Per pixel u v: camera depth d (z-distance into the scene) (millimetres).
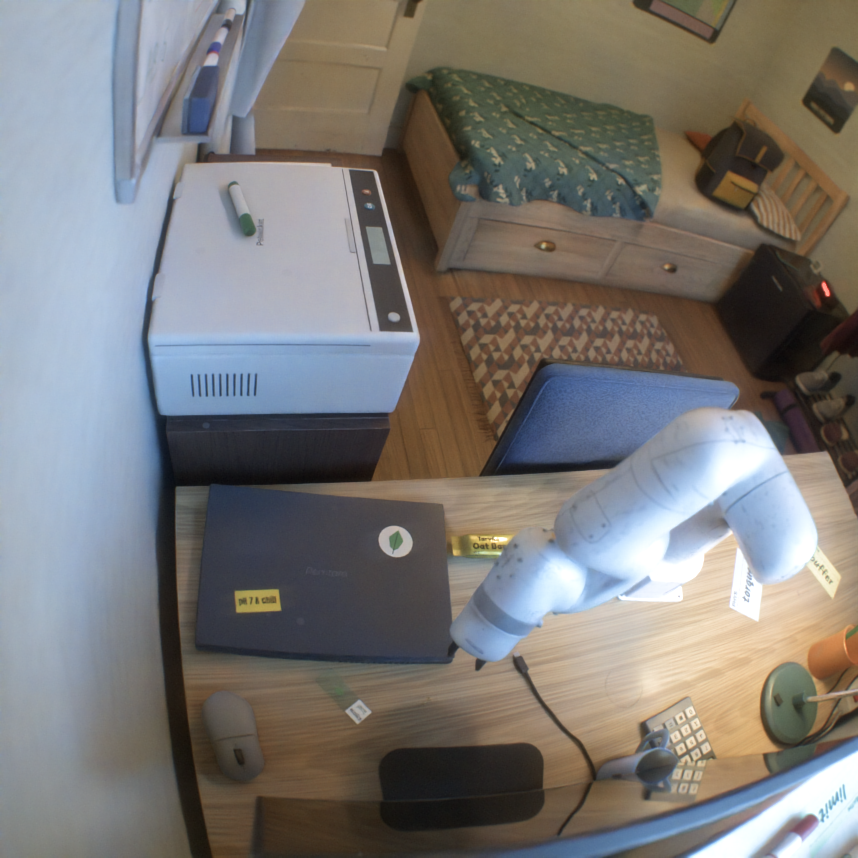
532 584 568
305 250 754
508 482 900
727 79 2633
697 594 870
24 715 186
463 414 1930
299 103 2399
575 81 2640
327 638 671
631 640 794
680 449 450
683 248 2426
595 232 2276
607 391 878
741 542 490
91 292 373
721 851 384
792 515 450
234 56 985
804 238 2592
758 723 750
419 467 1770
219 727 557
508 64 2516
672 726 708
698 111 2846
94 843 217
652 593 818
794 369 2576
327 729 625
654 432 988
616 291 2603
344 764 604
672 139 2786
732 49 2441
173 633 797
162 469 839
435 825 344
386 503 799
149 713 492
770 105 2606
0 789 136
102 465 425
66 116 243
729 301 2643
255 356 676
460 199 2027
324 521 759
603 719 712
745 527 479
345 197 848
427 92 2451
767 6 2140
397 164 2757
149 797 393
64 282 300
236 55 989
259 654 643
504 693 706
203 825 676
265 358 682
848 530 1072
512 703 700
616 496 497
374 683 674
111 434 465
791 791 433
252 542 715
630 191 2126
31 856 135
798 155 2454
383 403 807
